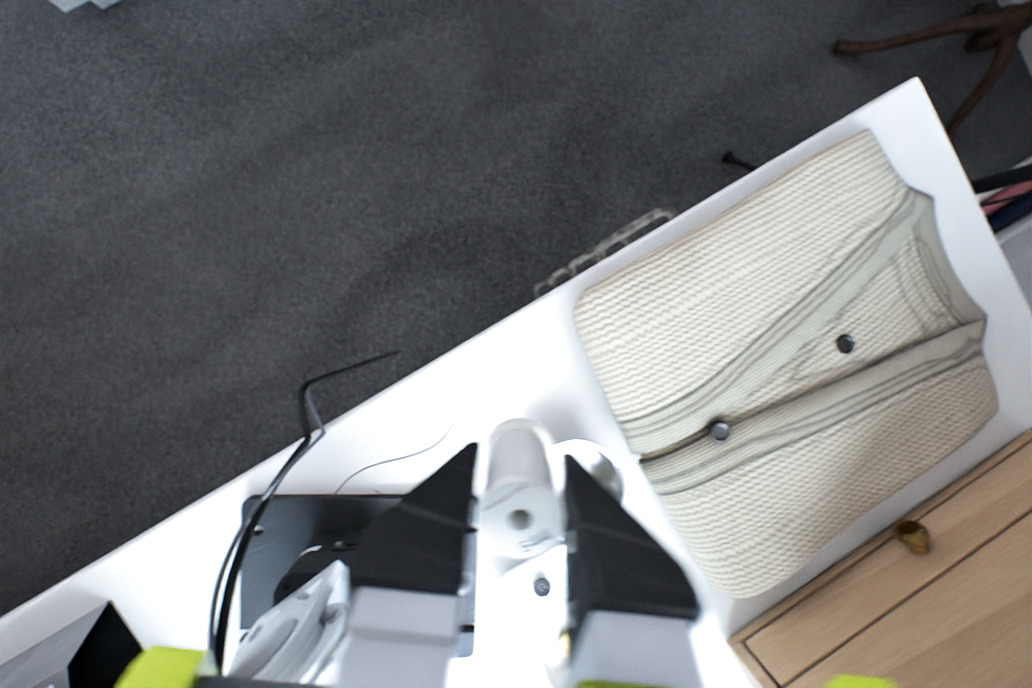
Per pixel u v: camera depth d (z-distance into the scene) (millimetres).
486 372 347
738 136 1294
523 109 1235
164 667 89
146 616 330
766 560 318
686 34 1271
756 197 328
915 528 340
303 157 1186
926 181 376
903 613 313
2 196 1123
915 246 370
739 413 319
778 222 327
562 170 1250
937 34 1161
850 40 1278
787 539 319
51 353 1144
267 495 279
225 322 1180
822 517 327
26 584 1155
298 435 1206
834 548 379
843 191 338
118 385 1161
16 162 1123
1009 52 1110
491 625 354
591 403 356
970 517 347
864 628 319
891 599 325
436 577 94
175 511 1183
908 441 347
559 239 1255
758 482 315
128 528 1174
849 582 354
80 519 1162
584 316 312
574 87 1246
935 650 283
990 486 361
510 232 1242
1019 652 260
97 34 1132
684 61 1273
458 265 1232
